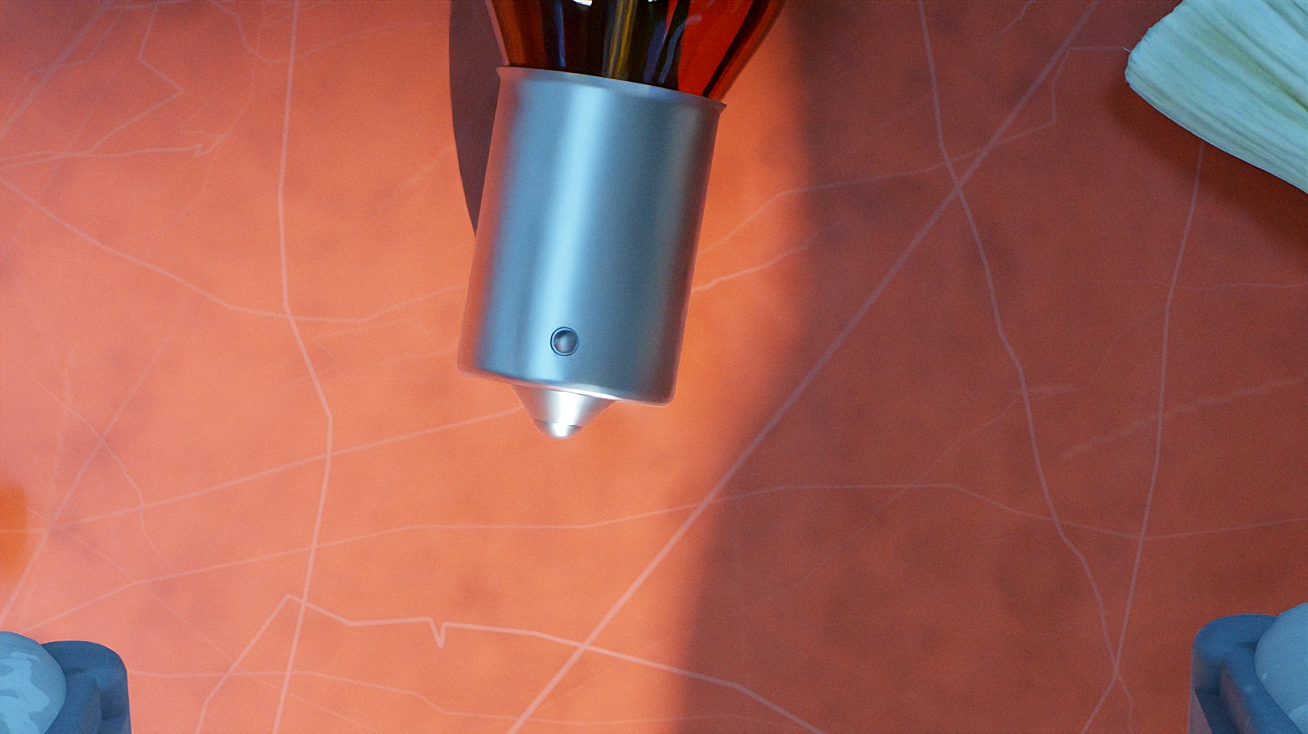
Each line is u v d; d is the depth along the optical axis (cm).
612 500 26.8
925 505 26.7
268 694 26.8
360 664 26.8
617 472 26.8
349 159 26.8
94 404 26.9
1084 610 26.6
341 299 26.8
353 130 26.8
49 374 26.9
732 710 26.7
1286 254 26.6
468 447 26.8
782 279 26.7
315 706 26.8
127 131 26.9
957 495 26.7
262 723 26.8
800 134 26.7
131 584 26.8
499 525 26.8
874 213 26.7
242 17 26.9
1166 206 26.7
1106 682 26.6
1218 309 26.6
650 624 26.7
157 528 26.8
